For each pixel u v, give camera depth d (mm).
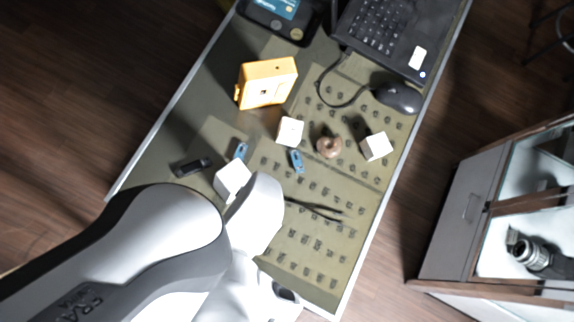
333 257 759
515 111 2040
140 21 1792
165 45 1785
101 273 238
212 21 1857
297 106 824
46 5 1732
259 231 470
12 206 1513
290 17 865
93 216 1554
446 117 1958
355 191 800
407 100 833
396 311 1676
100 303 225
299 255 748
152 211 287
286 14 865
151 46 1772
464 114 1981
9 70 1636
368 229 785
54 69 1669
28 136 1585
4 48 1654
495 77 2071
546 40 2192
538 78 2119
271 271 731
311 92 838
